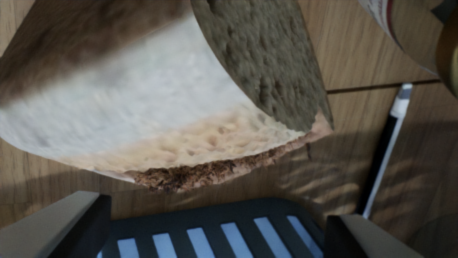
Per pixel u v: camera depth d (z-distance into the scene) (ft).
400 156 1.383
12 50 0.686
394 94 1.272
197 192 1.326
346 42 1.174
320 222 1.460
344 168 1.369
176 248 1.251
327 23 1.141
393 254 0.239
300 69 0.709
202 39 0.478
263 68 0.581
